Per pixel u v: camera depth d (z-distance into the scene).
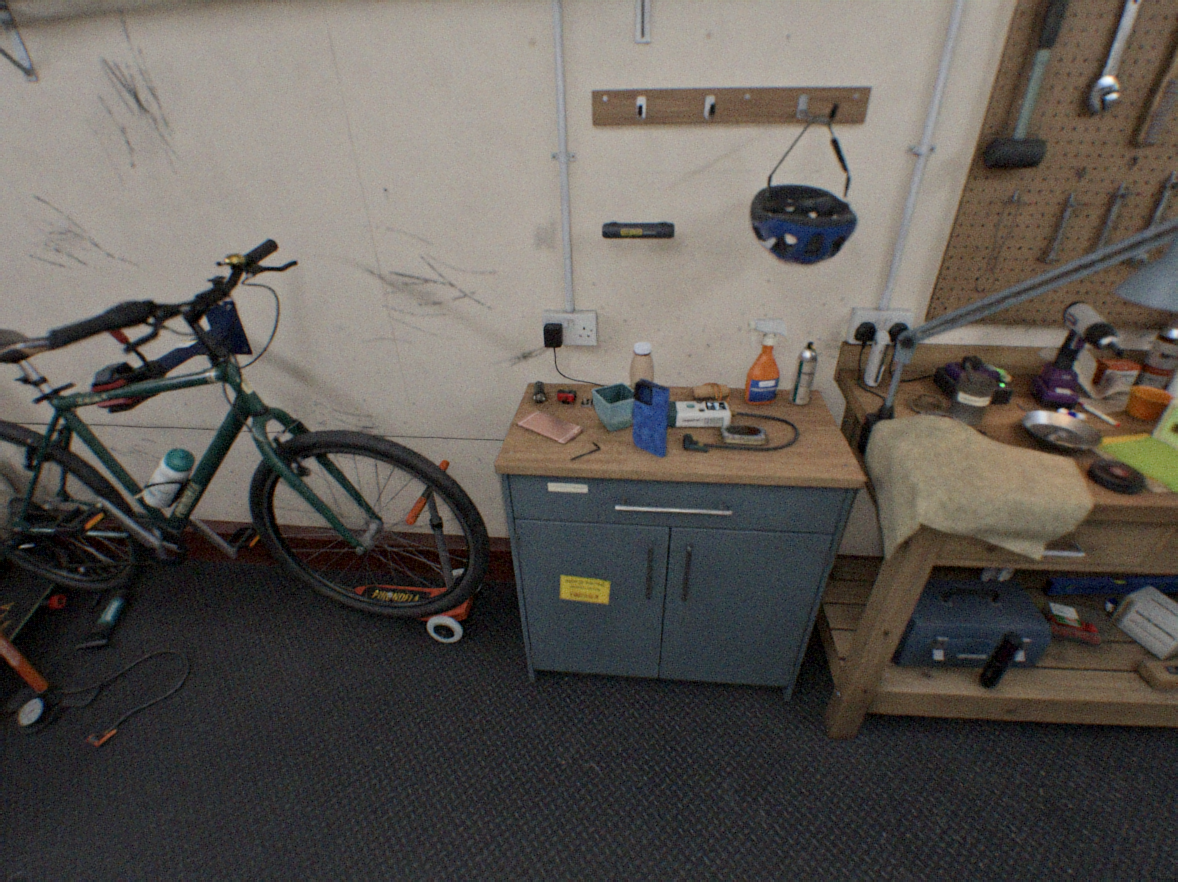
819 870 1.249
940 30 1.077
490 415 1.693
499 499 1.873
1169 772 1.386
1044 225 1.227
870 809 1.355
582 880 1.248
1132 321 1.319
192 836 1.328
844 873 1.242
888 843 1.289
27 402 1.857
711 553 1.320
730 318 1.452
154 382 1.224
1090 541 1.063
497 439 1.740
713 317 1.455
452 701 1.638
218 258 1.500
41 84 1.292
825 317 1.424
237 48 1.218
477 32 1.162
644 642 1.525
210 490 1.994
